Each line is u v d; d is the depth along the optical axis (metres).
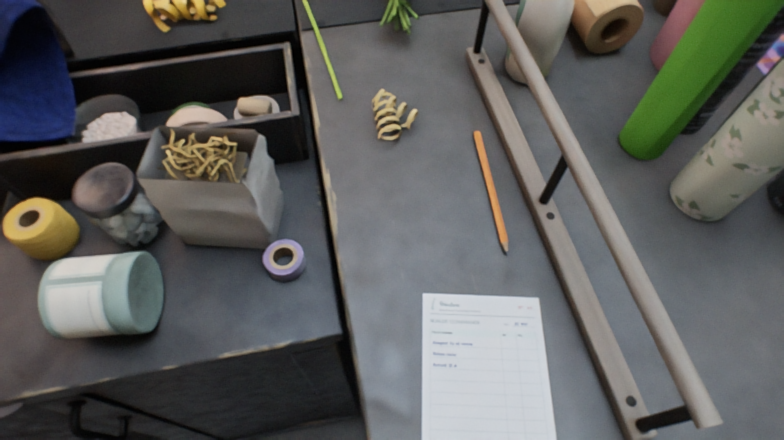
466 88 0.551
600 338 0.386
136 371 0.472
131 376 0.472
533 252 0.442
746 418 0.368
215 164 0.470
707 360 0.391
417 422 0.366
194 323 0.497
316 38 0.595
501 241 0.441
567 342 0.398
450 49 0.585
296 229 0.556
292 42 0.618
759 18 0.346
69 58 0.571
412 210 0.465
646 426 0.338
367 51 0.582
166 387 0.605
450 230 0.453
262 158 0.485
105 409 0.615
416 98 0.542
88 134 0.570
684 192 0.454
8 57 0.510
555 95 0.546
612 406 0.369
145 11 0.619
